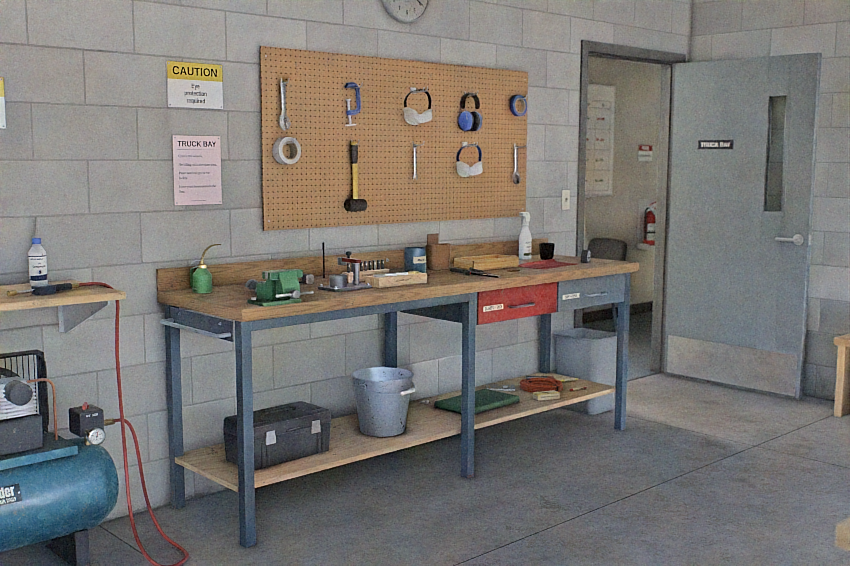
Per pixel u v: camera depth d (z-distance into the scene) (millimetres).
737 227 5926
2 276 3430
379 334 4677
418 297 3955
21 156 3432
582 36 5498
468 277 4335
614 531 3717
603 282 4878
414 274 4102
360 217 4492
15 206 3436
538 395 4840
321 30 4262
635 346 7420
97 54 3583
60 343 3599
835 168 5627
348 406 4590
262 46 4037
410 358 4834
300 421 3866
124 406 3802
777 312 5782
